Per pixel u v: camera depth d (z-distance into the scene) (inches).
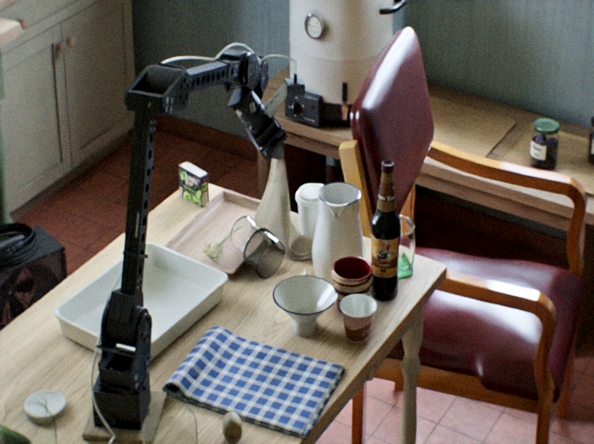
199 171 126.90
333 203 117.25
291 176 187.11
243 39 198.89
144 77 99.19
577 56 170.41
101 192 197.85
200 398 102.55
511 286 125.62
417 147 136.64
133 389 97.94
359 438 138.91
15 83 182.37
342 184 116.55
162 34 207.22
